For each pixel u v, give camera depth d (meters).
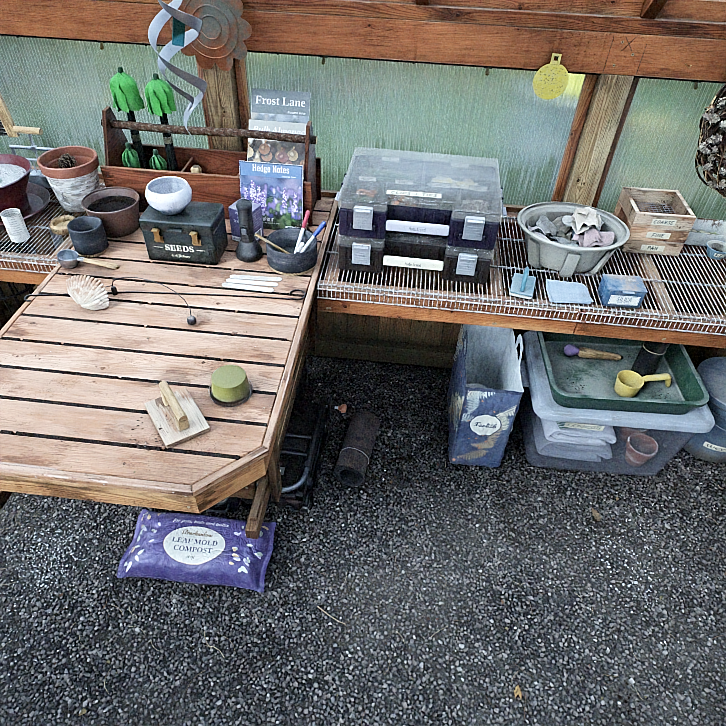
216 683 1.660
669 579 1.923
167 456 1.225
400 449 2.287
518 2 1.614
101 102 1.990
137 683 1.651
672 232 1.806
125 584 1.861
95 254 1.746
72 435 1.258
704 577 1.931
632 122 1.846
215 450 1.240
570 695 1.662
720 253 1.820
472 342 2.307
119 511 2.048
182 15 1.427
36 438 1.249
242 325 1.541
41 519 2.016
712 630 1.810
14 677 1.657
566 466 2.213
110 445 1.242
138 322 1.538
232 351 1.466
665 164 1.922
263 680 1.665
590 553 1.986
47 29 1.786
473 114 1.882
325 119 1.945
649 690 1.676
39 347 1.456
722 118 1.689
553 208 1.846
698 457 2.290
